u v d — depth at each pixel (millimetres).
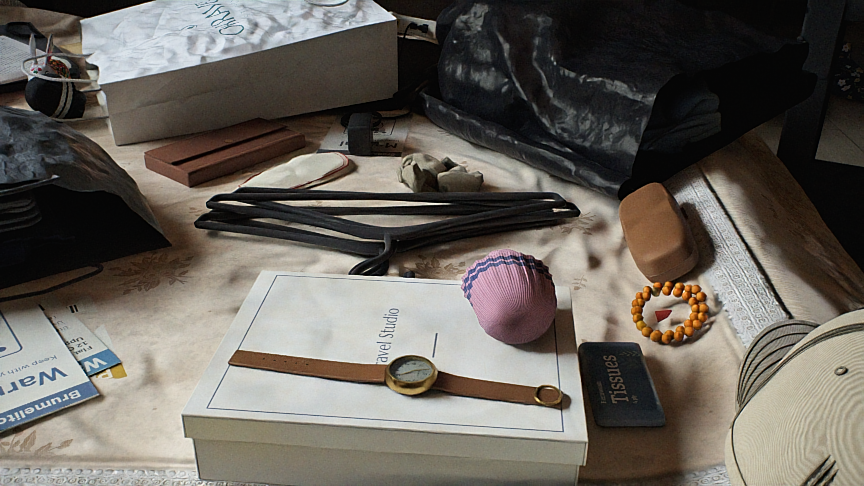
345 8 1230
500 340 582
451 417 519
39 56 1146
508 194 906
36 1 2572
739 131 994
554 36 1010
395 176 1027
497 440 506
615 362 645
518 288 566
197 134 1159
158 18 1234
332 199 902
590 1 1054
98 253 831
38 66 1235
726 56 951
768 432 451
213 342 695
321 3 1212
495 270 582
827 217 1634
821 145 2565
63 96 1167
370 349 587
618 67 930
